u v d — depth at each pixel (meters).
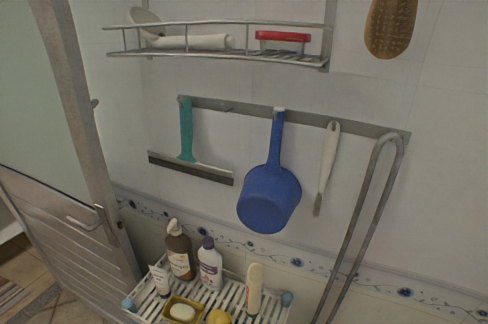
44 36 0.442
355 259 0.588
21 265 1.599
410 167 0.440
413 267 0.532
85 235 0.832
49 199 0.806
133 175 0.784
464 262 0.476
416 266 0.528
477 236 0.442
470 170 0.397
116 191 0.873
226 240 0.743
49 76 0.515
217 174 0.585
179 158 0.607
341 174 0.506
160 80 0.576
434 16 0.327
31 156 0.746
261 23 0.313
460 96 0.357
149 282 0.784
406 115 0.404
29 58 0.516
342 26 0.383
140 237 0.954
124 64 0.598
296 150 0.522
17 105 0.636
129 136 0.709
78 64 0.470
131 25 0.389
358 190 0.506
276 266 0.711
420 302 0.569
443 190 0.431
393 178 0.435
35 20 0.452
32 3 0.414
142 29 0.417
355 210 0.499
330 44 0.402
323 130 0.480
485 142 0.370
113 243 0.714
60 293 1.436
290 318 0.815
